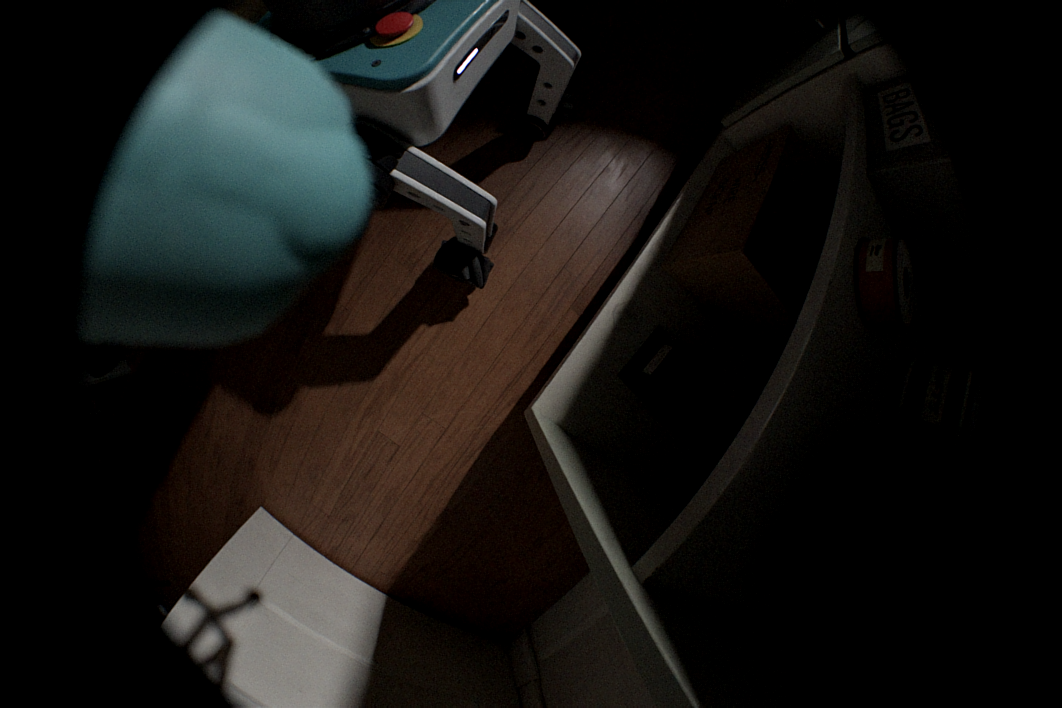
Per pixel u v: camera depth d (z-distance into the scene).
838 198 0.175
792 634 0.161
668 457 0.568
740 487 0.163
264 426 0.540
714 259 0.383
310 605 0.424
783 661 0.106
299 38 0.129
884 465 0.137
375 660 0.407
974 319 0.139
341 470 0.583
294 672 0.245
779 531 0.182
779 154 0.324
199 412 0.496
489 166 0.566
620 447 0.546
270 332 0.525
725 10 0.592
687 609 0.152
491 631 0.697
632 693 0.353
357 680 0.331
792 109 0.330
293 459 0.560
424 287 0.574
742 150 0.443
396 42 0.163
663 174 0.624
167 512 0.468
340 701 0.252
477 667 0.553
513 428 0.633
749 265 0.334
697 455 0.581
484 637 0.680
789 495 0.177
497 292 0.598
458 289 0.585
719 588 0.178
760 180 0.346
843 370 0.174
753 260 0.499
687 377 0.443
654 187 0.624
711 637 0.124
